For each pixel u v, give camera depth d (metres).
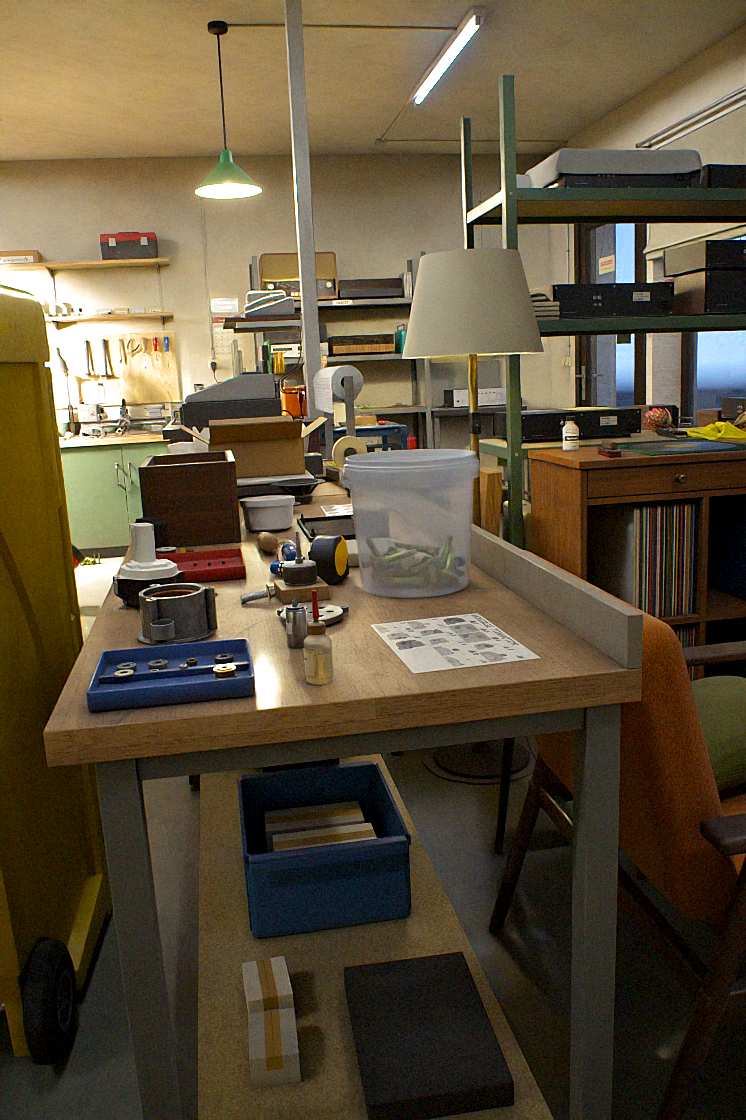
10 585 1.529
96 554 6.111
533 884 2.002
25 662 1.584
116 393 6.496
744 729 1.485
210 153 6.246
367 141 6.142
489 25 4.121
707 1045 1.155
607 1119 1.095
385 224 6.623
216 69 4.544
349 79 4.814
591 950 1.040
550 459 2.560
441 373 6.882
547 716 0.975
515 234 2.640
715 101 4.508
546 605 1.196
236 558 1.657
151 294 6.428
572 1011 1.092
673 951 1.261
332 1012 1.419
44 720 1.674
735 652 1.786
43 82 4.569
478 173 6.669
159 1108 0.980
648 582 2.510
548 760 1.645
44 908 1.585
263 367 3.641
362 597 1.339
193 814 2.408
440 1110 1.197
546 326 2.713
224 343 6.581
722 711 1.547
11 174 6.108
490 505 2.808
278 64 4.522
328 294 6.264
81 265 6.137
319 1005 1.436
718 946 1.146
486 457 7.105
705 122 4.571
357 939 1.605
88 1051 1.543
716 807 1.163
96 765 0.892
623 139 5.524
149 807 2.458
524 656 1.027
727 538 2.730
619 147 5.586
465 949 1.562
